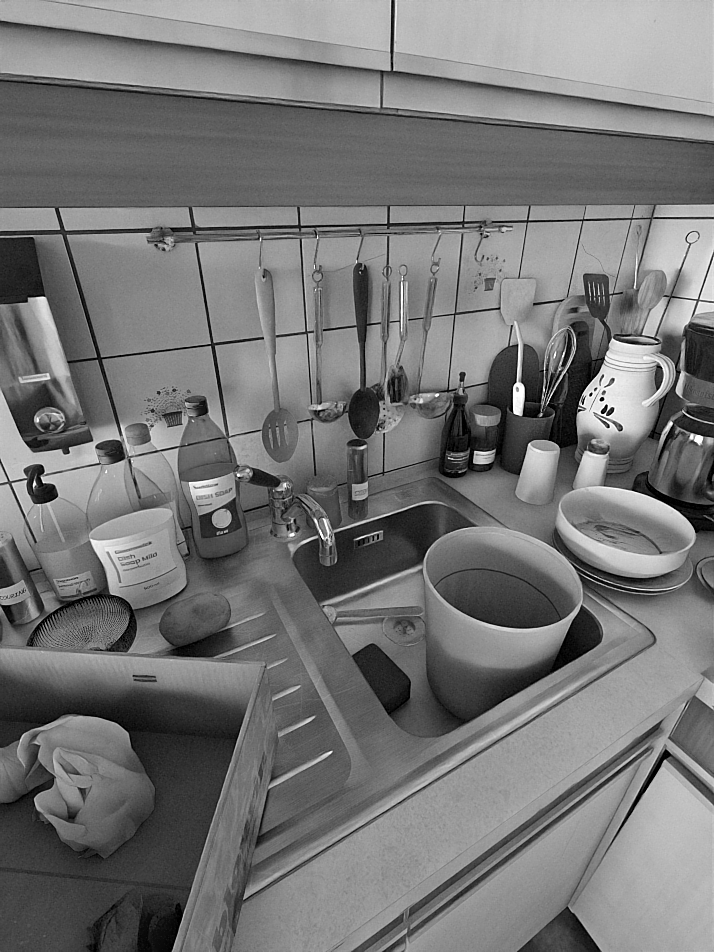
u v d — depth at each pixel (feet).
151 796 1.408
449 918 1.839
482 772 1.534
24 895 1.249
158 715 1.585
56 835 1.370
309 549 2.672
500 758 1.572
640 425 3.037
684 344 2.453
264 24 1.042
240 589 2.307
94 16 0.913
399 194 1.433
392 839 1.372
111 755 1.355
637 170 1.848
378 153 1.352
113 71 0.996
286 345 2.483
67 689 1.556
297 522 2.789
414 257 2.617
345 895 1.261
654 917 2.470
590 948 3.224
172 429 2.387
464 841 1.366
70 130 1.023
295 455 2.808
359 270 2.350
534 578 2.319
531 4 1.301
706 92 1.743
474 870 1.693
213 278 2.173
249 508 2.815
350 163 1.327
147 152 1.102
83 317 1.997
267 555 2.520
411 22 1.179
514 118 1.478
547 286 3.187
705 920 2.187
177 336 2.207
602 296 3.159
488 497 3.022
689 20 1.571
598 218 3.144
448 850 1.347
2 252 1.704
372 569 2.969
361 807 1.436
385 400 2.784
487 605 2.545
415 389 2.993
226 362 2.370
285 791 1.503
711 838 2.056
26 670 1.523
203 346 2.287
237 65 1.091
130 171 1.102
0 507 2.162
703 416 2.498
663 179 1.937
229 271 2.193
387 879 1.290
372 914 1.226
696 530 2.653
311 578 2.751
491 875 1.791
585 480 2.971
